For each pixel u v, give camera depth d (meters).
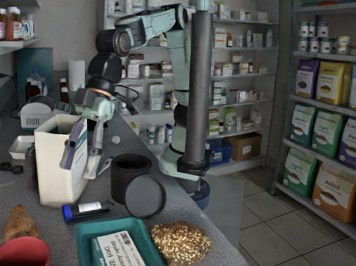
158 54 2.213
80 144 0.584
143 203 0.512
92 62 0.405
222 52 2.387
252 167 2.298
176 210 0.528
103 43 0.413
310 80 1.574
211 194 0.762
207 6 0.584
